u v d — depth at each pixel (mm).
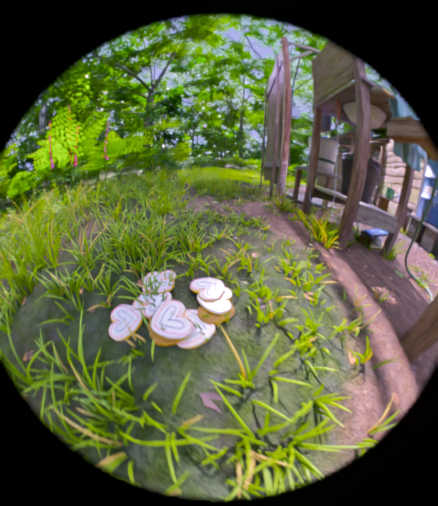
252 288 409
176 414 155
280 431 128
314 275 458
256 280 437
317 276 454
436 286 320
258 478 56
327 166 907
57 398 100
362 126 306
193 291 375
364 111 261
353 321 291
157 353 245
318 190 946
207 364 236
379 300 337
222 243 621
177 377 211
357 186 449
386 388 121
